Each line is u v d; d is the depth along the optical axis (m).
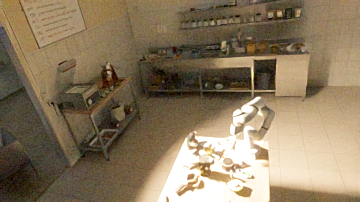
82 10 3.839
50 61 3.273
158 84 5.247
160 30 5.083
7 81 6.938
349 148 3.034
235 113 1.813
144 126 4.341
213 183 1.852
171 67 5.441
